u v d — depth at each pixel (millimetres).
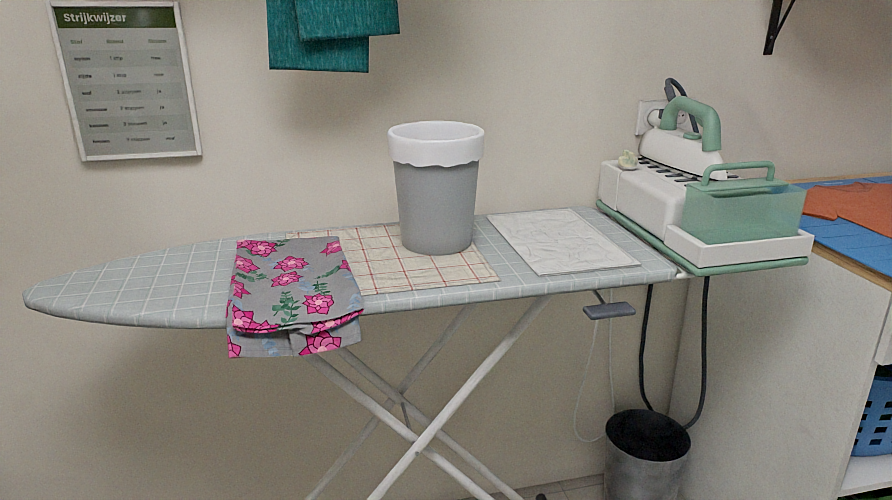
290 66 1185
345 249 1254
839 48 1613
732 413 1631
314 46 1180
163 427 1553
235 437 1612
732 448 1645
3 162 1255
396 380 1665
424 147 1126
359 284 1110
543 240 1295
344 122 1384
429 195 1171
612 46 1466
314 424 1655
